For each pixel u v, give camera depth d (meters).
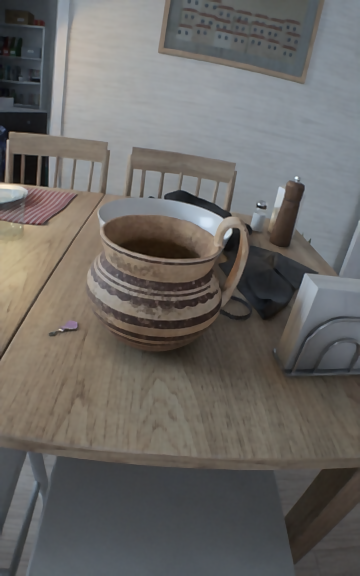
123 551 0.442
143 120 1.735
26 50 4.415
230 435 0.328
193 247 0.443
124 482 0.544
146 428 0.320
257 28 1.510
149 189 1.928
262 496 0.557
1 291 0.476
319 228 2.082
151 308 0.348
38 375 0.352
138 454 0.296
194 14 1.472
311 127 1.775
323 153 1.849
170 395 0.365
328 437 0.341
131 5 1.447
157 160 1.158
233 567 0.443
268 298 0.571
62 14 1.437
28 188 0.940
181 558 0.446
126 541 0.456
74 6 1.433
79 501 0.498
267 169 1.892
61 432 0.297
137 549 0.448
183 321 0.360
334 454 0.321
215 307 0.392
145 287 0.349
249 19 1.488
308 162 1.875
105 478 0.544
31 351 0.382
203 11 1.466
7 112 2.386
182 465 0.307
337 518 0.509
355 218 2.054
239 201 1.983
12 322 0.421
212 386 0.387
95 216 0.820
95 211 0.853
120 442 0.300
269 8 1.463
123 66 1.592
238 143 1.815
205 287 0.378
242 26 1.505
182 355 0.428
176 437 0.317
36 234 0.673
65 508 0.482
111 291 0.356
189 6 1.452
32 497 0.693
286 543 0.484
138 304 0.347
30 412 0.308
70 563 0.413
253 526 0.505
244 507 0.534
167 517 0.501
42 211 0.790
